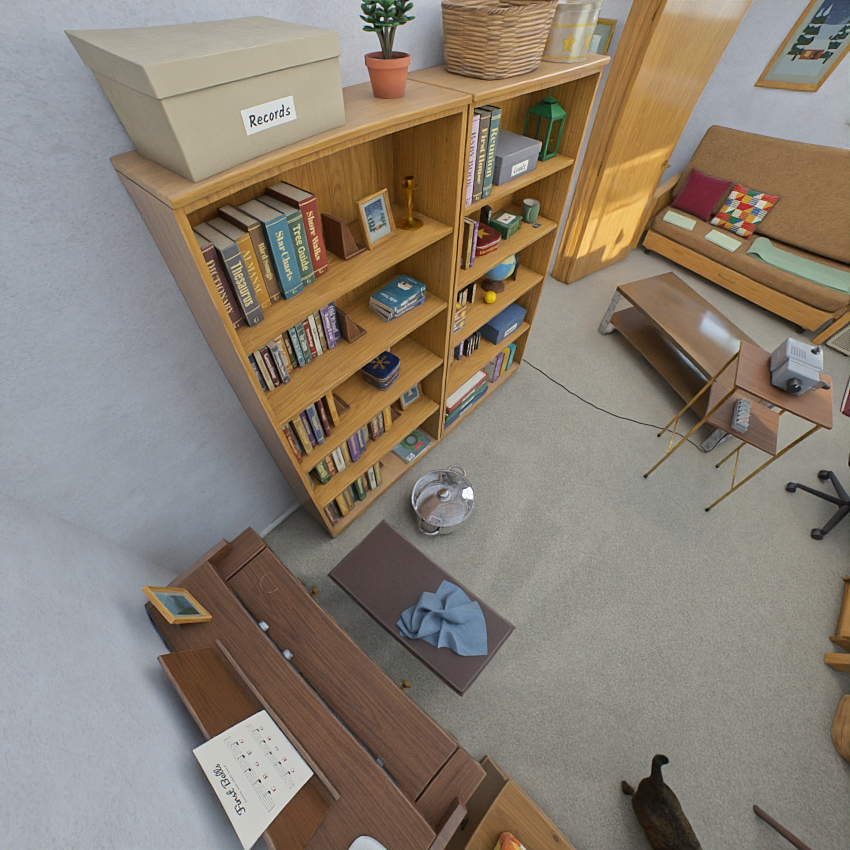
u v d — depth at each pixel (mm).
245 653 1060
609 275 3412
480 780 936
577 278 3301
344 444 1718
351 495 2038
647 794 1323
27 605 717
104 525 1224
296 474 1486
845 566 1977
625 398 2628
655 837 1273
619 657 1752
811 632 1793
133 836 570
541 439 2443
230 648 1065
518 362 2656
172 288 969
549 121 1362
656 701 1639
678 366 2590
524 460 2362
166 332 1031
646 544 2068
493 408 2567
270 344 1150
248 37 589
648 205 3096
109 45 529
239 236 838
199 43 558
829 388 1463
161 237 774
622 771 1498
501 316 2230
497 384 2561
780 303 2995
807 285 2805
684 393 2457
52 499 1026
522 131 1589
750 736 1565
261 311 969
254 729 891
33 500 985
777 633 1790
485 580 1979
